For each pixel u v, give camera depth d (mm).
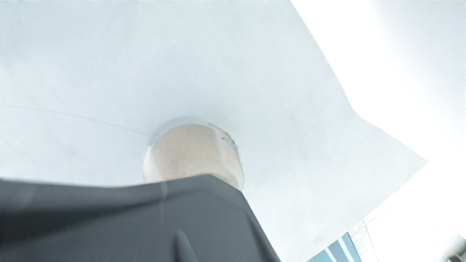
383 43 74
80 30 88
